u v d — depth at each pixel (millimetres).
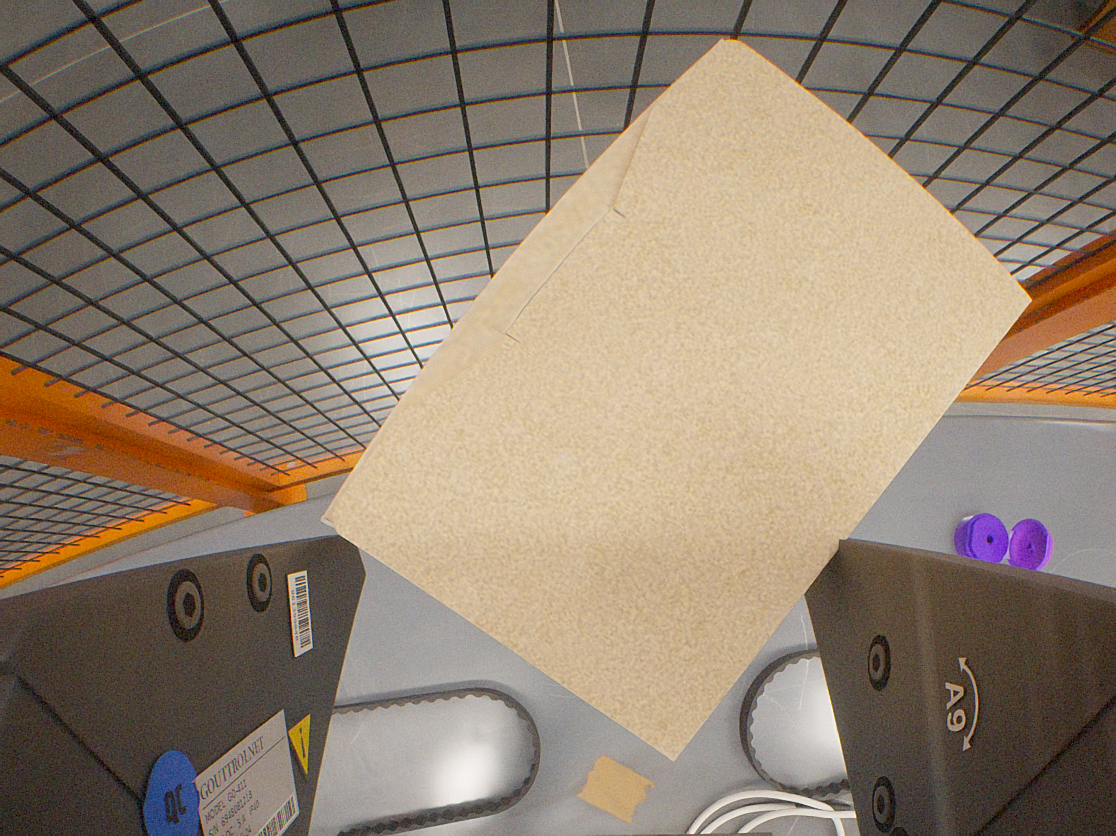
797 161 91
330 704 116
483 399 103
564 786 473
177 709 66
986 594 72
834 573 120
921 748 90
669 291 99
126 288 358
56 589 58
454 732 455
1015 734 68
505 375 102
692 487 110
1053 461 450
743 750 482
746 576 117
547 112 306
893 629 97
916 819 92
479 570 112
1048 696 62
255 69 206
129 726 57
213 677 74
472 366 101
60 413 485
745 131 88
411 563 110
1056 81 261
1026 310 673
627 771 476
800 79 290
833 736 487
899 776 97
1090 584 72
